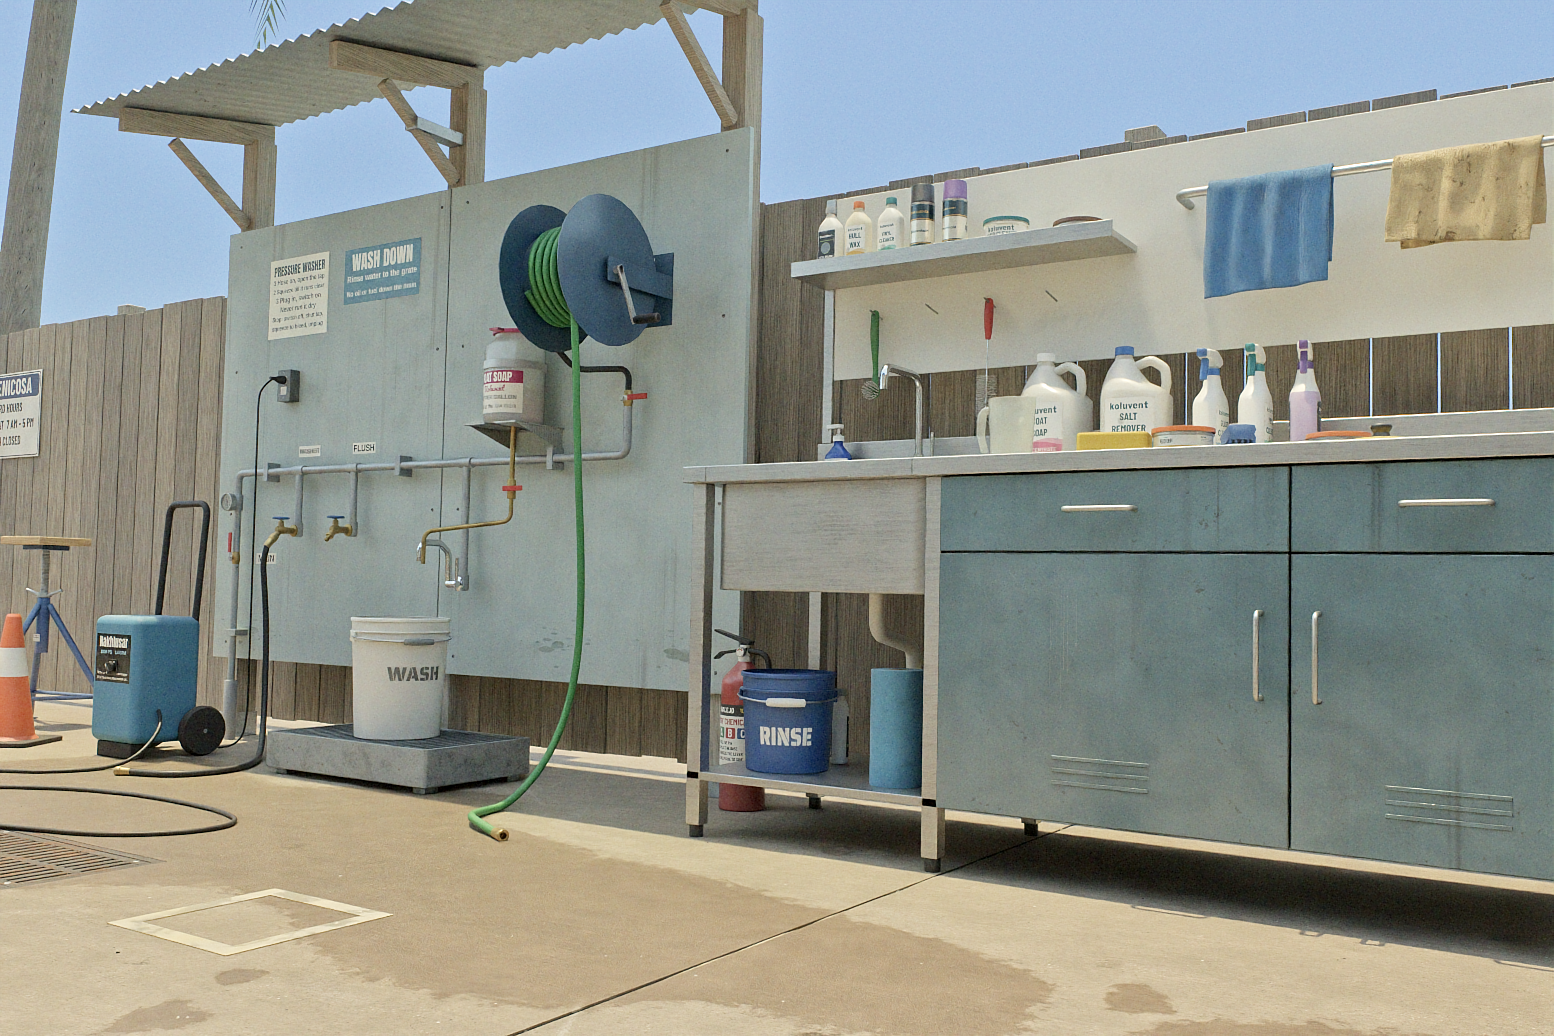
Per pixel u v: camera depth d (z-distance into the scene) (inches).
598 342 163.87
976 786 110.82
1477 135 114.80
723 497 128.99
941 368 141.82
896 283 145.34
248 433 201.24
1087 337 133.10
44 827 123.03
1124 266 131.39
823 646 146.47
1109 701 105.00
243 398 202.35
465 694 178.62
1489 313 113.59
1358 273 119.50
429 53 175.65
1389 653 94.12
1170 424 123.82
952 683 112.49
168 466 229.61
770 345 162.15
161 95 183.71
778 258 162.16
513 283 148.91
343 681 201.86
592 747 174.23
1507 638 90.17
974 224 140.56
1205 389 121.63
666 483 156.94
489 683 185.04
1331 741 95.92
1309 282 117.08
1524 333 118.02
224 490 203.78
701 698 127.67
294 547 193.90
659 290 155.60
